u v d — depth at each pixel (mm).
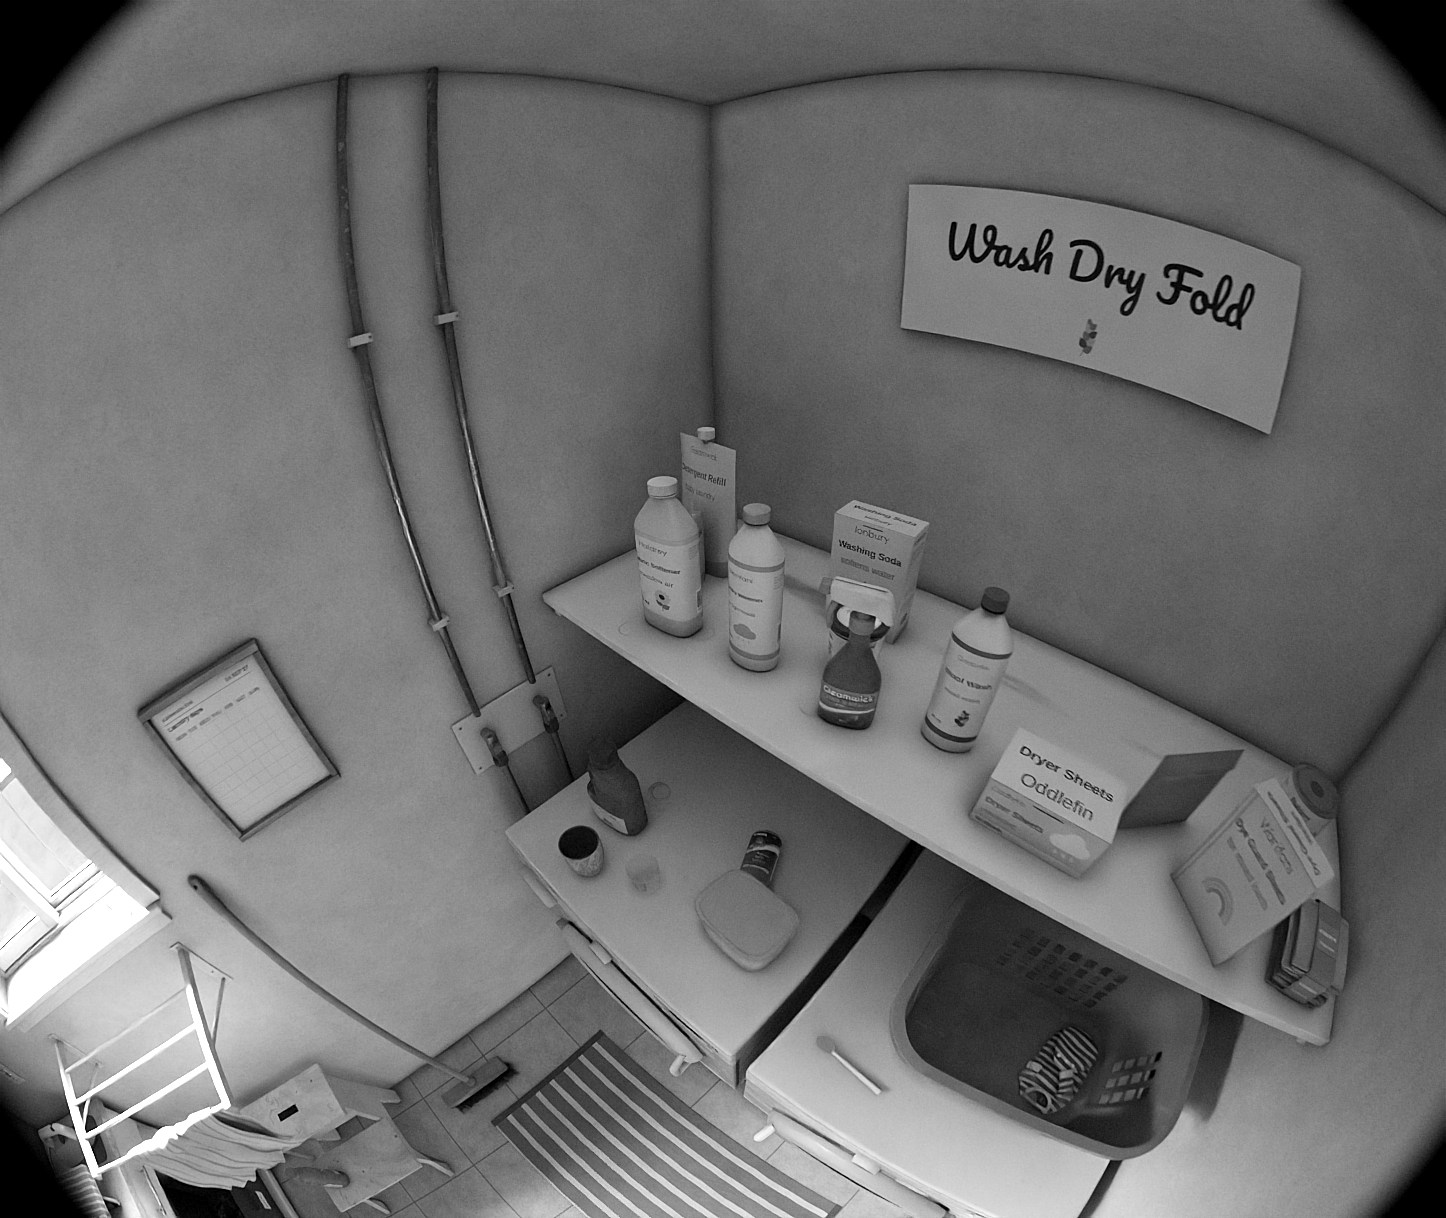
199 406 419
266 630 616
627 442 1038
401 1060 1145
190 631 509
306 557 636
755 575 730
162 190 213
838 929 900
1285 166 233
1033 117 452
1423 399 231
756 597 751
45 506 257
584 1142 1111
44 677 297
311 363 526
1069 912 484
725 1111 1236
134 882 443
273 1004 737
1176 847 524
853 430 972
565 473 958
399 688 850
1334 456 396
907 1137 564
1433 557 293
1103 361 593
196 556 489
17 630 245
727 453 924
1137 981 595
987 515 869
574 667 1184
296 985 790
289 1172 514
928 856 1019
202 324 372
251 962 684
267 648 625
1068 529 774
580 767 1337
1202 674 688
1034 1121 412
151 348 324
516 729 1108
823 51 477
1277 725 599
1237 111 230
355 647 755
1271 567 538
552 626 1087
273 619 621
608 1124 1174
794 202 786
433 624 839
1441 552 278
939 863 1003
